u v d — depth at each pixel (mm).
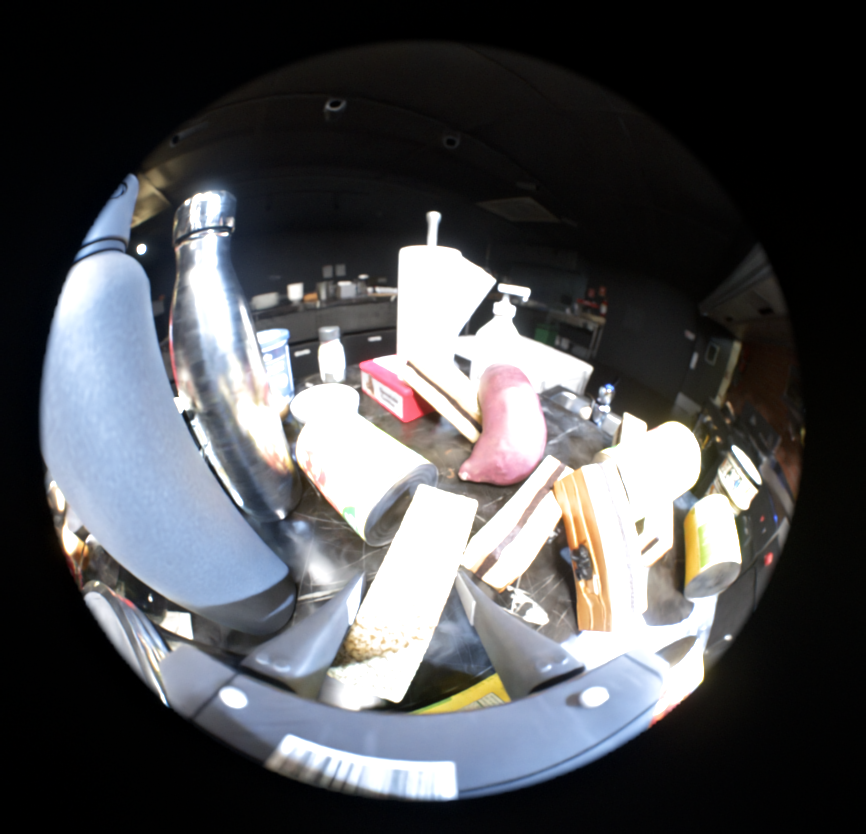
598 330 4436
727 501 86
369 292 2013
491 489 228
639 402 2848
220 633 74
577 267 3634
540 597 131
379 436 175
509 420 208
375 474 142
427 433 302
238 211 1617
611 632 71
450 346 431
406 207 2849
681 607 69
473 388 286
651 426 2215
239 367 110
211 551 57
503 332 333
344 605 77
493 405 222
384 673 65
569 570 147
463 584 104
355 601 90
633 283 3204
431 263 332
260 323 1220
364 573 118
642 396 3113
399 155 1185
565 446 291
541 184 1334
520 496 172
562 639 97
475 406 264
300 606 117
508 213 2509
